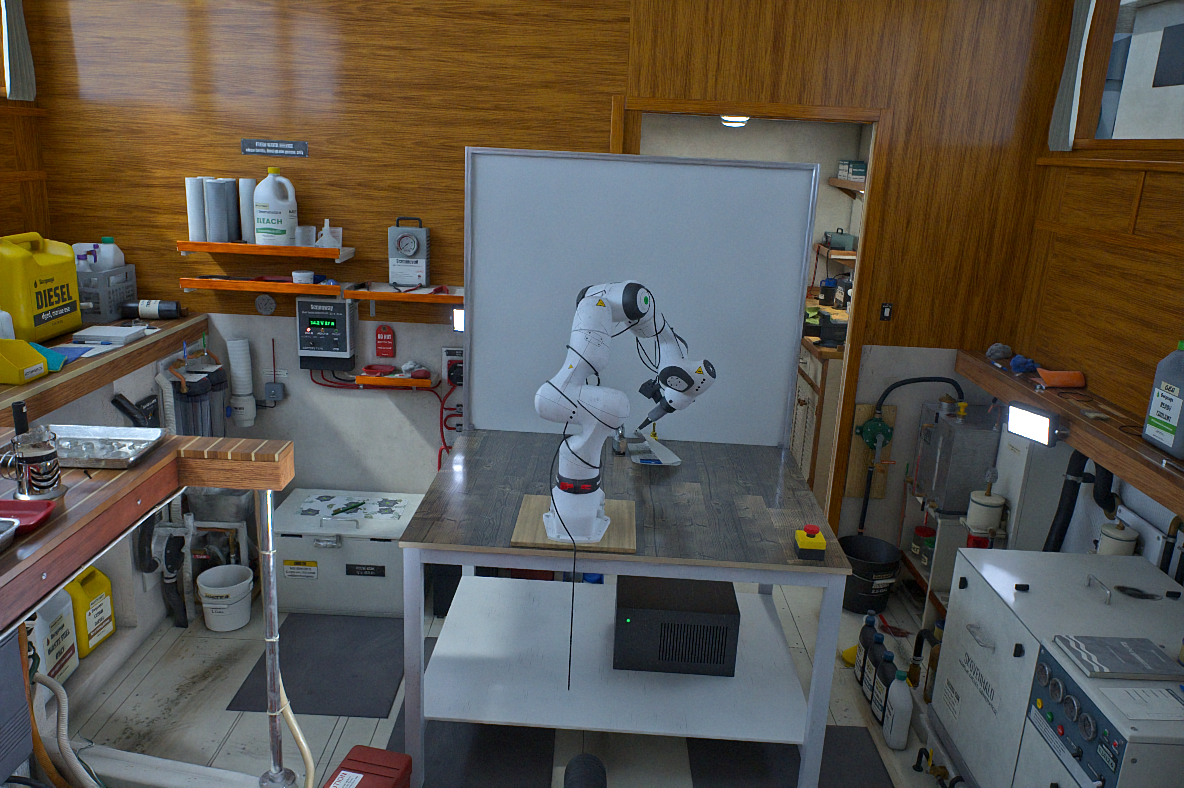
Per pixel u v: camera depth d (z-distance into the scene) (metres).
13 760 2.327
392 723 2.901
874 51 3.389
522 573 3.657
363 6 3.368
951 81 3.414
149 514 2.042
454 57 3.413
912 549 3.814
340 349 3.633
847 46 3.385
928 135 3.467
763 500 2.757
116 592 3.201
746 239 3.076
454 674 2.772
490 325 3.193
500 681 2.748
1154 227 2.799
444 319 3.684
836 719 3.032
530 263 3.128
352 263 3.627
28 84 3.364
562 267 3.127
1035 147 3.474
